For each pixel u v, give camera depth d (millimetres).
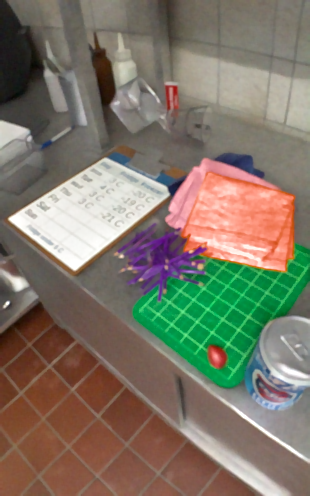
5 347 1416
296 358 288
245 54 693
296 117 711
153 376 738
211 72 783
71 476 1053
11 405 1238
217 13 665
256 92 738
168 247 532
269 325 311
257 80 717
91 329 917
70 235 571
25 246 597
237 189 579
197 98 863
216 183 581
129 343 691
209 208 565
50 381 1301
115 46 932
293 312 441
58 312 1180
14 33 896
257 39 649
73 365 1342
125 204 618
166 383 691
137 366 795
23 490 1026
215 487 1004
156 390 827
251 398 371
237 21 649
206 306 454
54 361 1360
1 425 1182
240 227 531
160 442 1123
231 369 393
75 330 1176
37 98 1014
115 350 866
